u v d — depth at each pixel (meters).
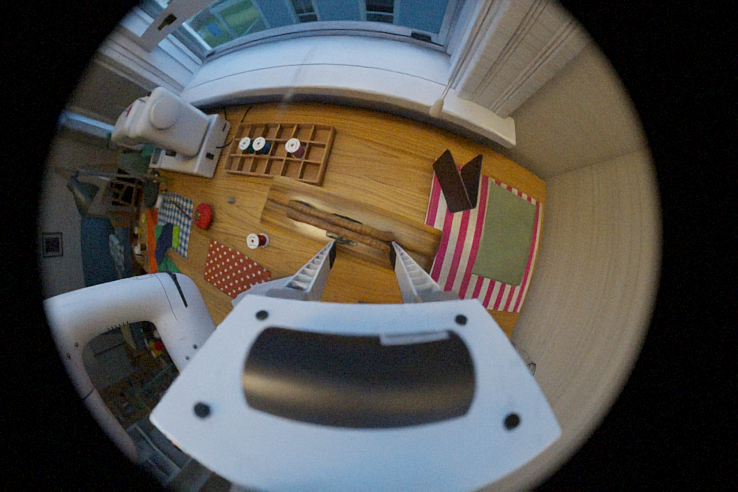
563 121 0.134
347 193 0.372
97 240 0.736
